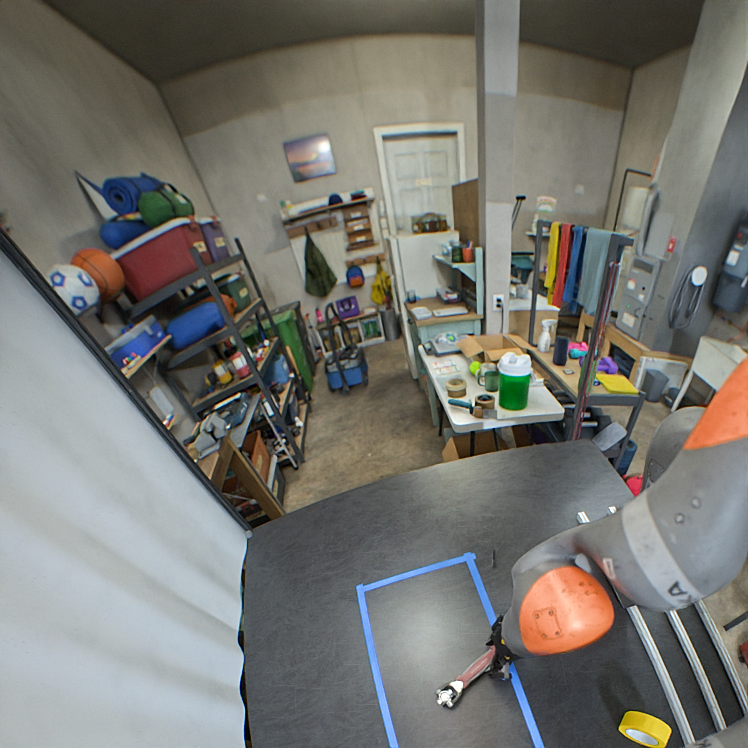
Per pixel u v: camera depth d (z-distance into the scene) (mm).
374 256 2058
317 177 1089
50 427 199
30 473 186
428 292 1644
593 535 341
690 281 1403
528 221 1925
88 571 303
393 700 727
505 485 927
